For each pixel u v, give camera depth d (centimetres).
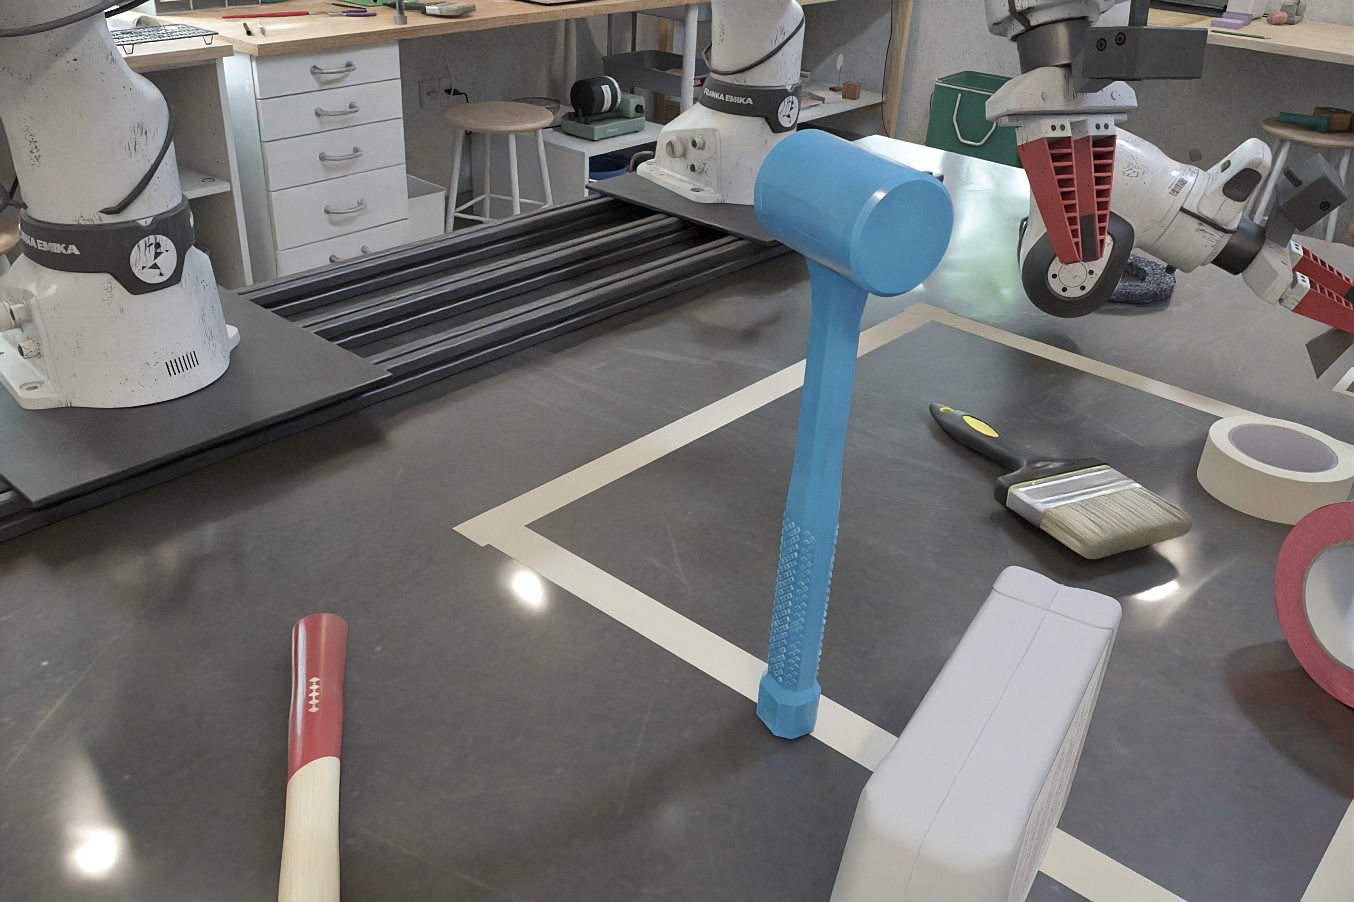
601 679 69.3
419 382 102.1
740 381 106.8
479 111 336.0
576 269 128.2
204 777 60.9
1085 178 82.8
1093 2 79.6
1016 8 79.3
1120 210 107.3
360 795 60.3
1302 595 72.3
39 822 57.7
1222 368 115.0
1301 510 88.4
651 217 138.7
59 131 79.6
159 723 64.2
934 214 49.3
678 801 61.1
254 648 70.3
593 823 59.5
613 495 88.0
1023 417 103.1
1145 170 105.9
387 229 296.9
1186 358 116.7
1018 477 87.8
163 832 57.5
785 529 60.4
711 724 66.4
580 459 92.6
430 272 126.7
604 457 93.0
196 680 67.5
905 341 117.0
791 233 52.2
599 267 131.0
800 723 65.0
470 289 117.4
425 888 55.4
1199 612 78.3
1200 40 75.2
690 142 145.1
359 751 63.1
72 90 78.1
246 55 254.3
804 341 115.7
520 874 56.4
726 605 76.4
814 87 480.7
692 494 88.7
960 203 161.0
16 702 65.1
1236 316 127.8
